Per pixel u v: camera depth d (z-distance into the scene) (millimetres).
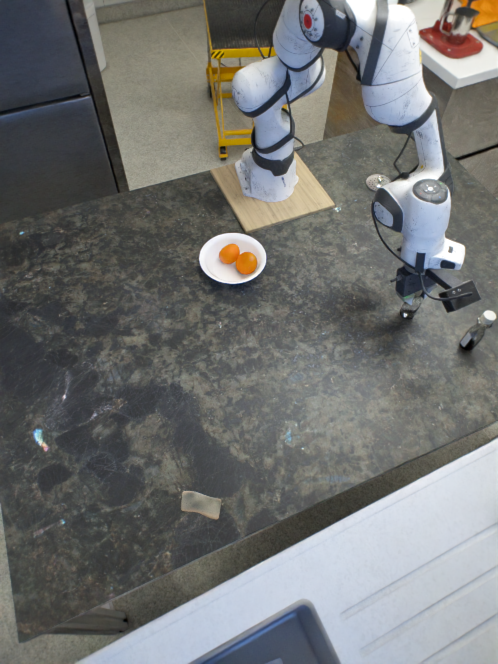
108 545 921
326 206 1433
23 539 924
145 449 1025
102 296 1248
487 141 2093
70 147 1666
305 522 1658
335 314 1231
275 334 1193
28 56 1398
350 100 2318
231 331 1196
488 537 784
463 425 1070
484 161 2206
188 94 3077
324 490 985
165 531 936
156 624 707
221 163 2709
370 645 703
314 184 1487
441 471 840
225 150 2657
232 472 1002
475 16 1688
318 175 1529
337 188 1497
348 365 1148
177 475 996
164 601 1521
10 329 1186
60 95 1519
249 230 1374
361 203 1462
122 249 1339
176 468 1004
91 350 1158
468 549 773
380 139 1638
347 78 2280
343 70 2287
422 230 971
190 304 1239
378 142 1628
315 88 1217
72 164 1719
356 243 1369
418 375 1137
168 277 1287
